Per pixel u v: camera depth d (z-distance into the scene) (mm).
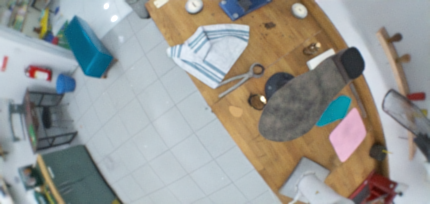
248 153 575
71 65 1403
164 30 601
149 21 1531
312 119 280
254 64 570
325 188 407
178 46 585
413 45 212
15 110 502
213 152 1458
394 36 253
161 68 1501
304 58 596
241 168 1449
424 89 212
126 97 1484
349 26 466
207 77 589
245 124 581
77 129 1457
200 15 605
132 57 1508
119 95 1485
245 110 584
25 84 736
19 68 541
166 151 1456
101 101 1480
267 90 574
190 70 591
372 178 530
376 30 348
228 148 1460
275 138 297
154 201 1418
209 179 1441
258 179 1442
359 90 582
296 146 577
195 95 1487
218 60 593
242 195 1431
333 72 285
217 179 1441
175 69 1501
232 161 1453
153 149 1456
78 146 1272
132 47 1514
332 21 538
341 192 560
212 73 590
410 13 168
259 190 1434
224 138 1466
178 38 599
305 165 555
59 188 660
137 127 1467
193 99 1485
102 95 1484
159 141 1461
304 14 582
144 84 1492
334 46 601
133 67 1502
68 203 648
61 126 1443
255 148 576
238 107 585
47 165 666
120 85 1491
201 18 604
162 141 1461
